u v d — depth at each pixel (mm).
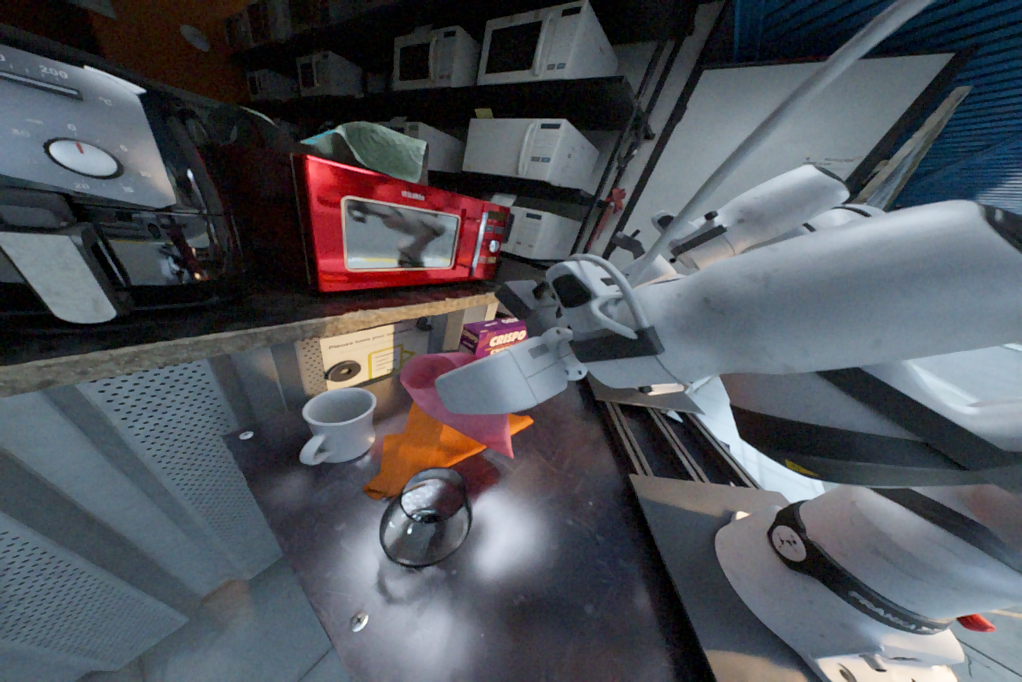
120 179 262
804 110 1030
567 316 188
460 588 303
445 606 287
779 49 1142
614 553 367
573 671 261
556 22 1032
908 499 245
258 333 364
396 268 575
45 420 313
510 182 1315
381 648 252
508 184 1325
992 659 862
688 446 602
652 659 279
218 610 650
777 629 294
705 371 151
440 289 696
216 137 537
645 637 294
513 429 534
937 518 230
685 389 1529
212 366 380
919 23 862
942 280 90
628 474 460
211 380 387
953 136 1303
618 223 1538
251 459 391
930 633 241
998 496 164
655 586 340
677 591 315
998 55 876
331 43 1798
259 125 522
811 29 1002
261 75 2224
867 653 250
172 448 397
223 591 680
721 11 1080
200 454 466
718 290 132
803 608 281
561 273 186
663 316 148
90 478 373
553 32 1046
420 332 666
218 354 344
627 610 313
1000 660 861
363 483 390
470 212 643
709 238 356
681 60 1195
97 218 265
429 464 424
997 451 117
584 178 1461
